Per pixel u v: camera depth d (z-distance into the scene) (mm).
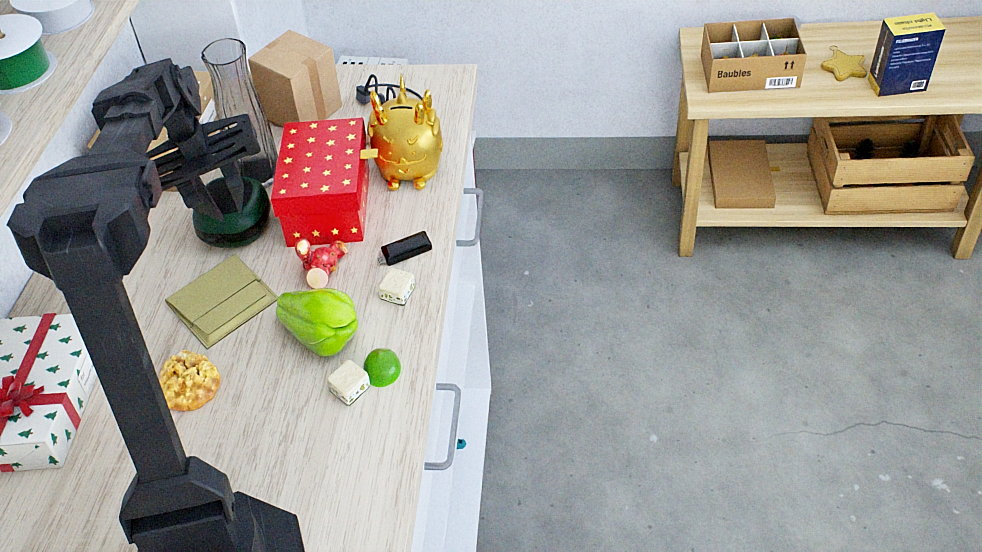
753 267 2573
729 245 2637
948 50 2379
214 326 1260
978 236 2601
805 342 2384
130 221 746
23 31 1127
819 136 2560
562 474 2158
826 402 2255
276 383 1197
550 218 2763
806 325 2421
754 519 2056
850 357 2343
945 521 2034
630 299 2520
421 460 1117
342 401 1169
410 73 1663
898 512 2052
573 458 2186
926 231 2626
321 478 1095
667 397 2290
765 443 2186
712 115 2292
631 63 2661
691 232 2557
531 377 2357
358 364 1210
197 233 1356
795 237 2643
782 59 2265
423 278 1310
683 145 2725
